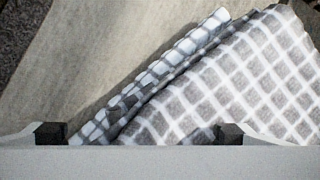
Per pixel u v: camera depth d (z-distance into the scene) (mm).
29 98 166
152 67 170
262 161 73
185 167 68
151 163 70
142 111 126
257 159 74
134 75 186
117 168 67
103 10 178
